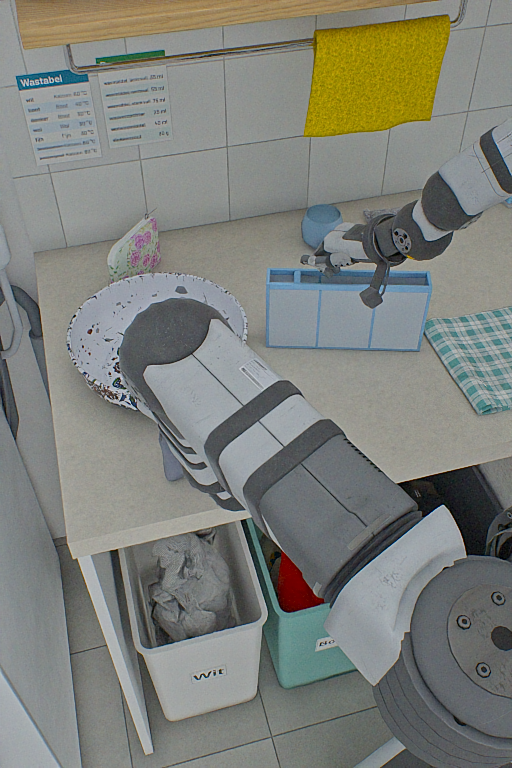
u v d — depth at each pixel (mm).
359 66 1026
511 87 1363
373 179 1426
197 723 1657
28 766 1281
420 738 419
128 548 1667
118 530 951
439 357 1156
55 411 1088
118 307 1184
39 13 886
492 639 397
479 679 385
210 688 1568
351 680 1718
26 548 1446
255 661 1529
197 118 1246
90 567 1046
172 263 1321
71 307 1243
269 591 1434
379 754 1383
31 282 1396
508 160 723
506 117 1406
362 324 1129
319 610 1407
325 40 994
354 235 974
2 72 1114
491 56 1308
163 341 539
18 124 1175
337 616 446
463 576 419
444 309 1232
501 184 735
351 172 1402
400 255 946
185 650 1396
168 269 1309
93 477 1008
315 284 1080
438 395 1103
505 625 402
